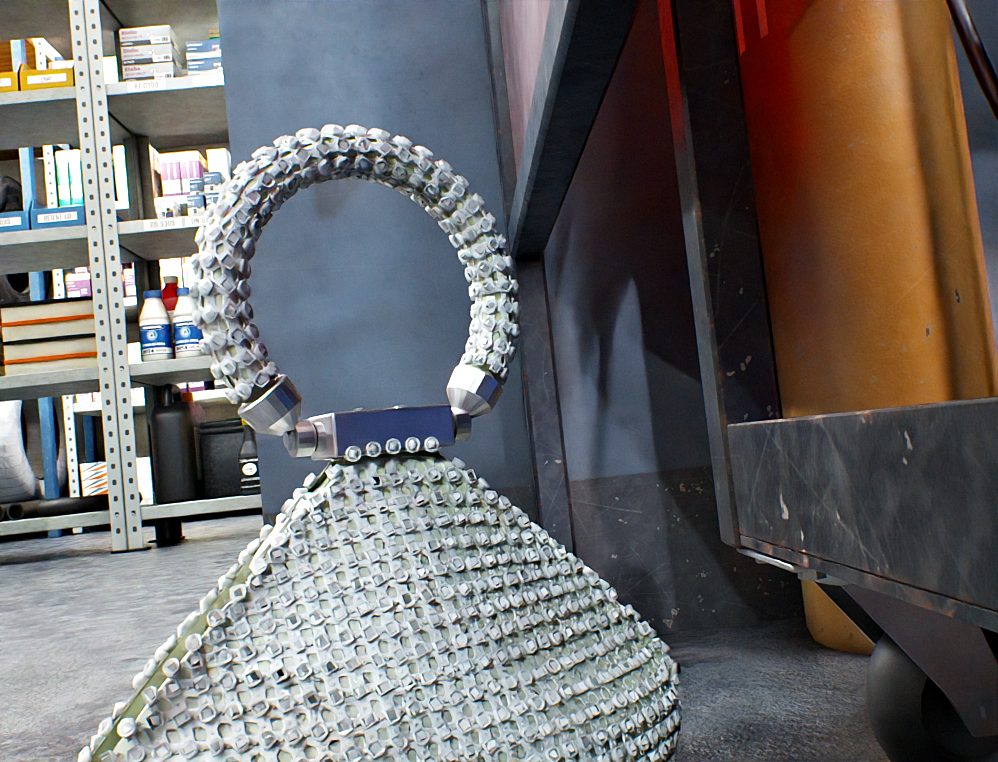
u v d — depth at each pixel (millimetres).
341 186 754
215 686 257
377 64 761
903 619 361
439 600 282
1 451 3398
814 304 626
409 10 765
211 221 282
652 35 770
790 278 641
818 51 621
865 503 269
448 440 304
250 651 260
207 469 2440
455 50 764
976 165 772
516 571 307
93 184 2357
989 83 465
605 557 739
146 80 2381
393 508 290
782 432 333
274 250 748
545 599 310
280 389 279
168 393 2401
